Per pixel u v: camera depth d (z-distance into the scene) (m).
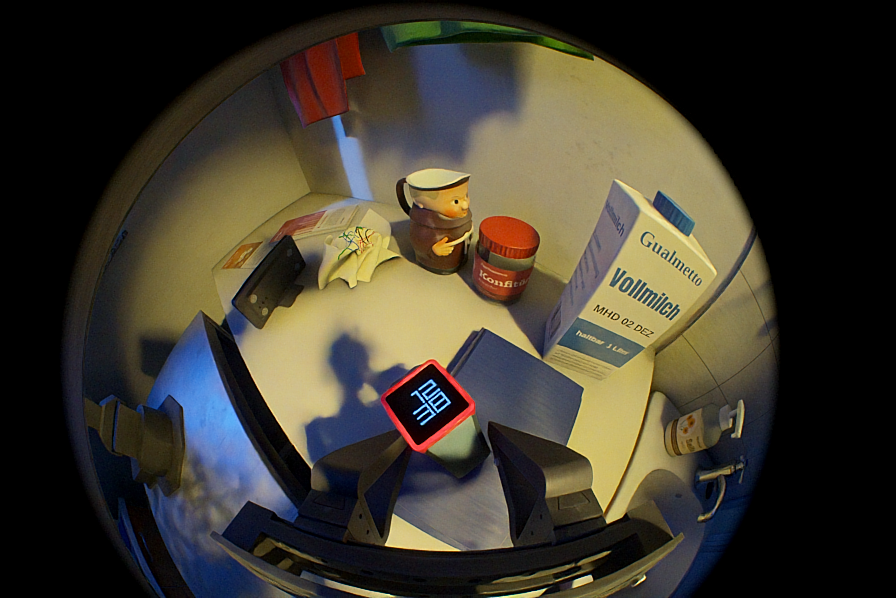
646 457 0.196
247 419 0.266
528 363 0.211
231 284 0.377
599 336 0.160
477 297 0.279
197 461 0.212
